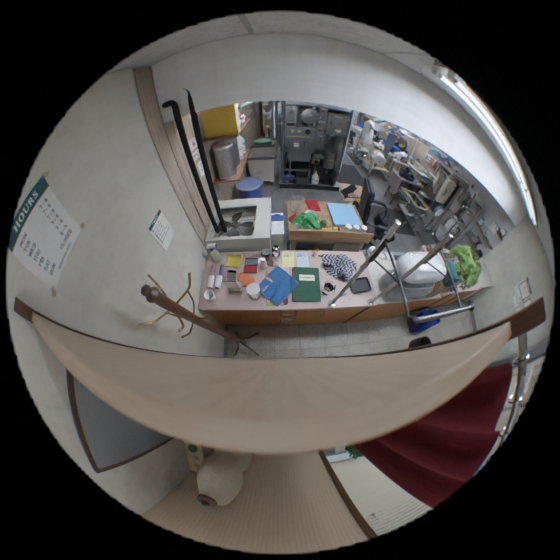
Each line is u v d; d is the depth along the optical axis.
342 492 0.346
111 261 0.420
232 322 1.816
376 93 0.362
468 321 1.931
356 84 0.345
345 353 1.870
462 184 1.552
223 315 1.520
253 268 1.360
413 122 0.444
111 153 0.266
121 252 0.474
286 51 0.201
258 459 0.842
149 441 0.353
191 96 0.387
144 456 0.272
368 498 0.245
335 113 1.732
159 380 0.101
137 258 0.579
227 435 0.054
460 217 1.793
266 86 0.414
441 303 1.845
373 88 0.337
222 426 0.056
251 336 1.791
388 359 0.260
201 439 0.051
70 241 0.209
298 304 1.249
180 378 0.132
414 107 0.342
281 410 0.070
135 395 0.056
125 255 0.499
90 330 0.295
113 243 0.422
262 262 1.291
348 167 3.852
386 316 1.907
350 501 0.244
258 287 1.172
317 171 3.162
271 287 1.299
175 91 0.319
